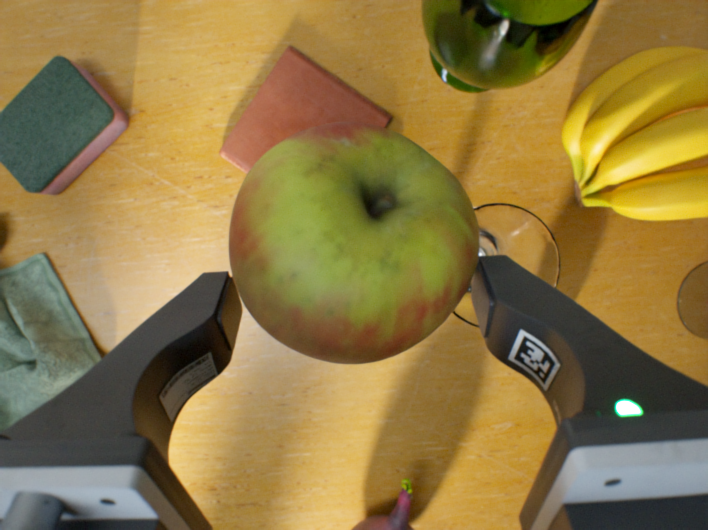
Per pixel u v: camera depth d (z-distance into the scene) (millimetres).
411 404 399
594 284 386
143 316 394
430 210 122
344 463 405
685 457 75
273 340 395
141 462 83
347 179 119
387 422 401
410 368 396
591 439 79
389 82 372
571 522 81
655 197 304
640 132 307
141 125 378
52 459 84
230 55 372
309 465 406
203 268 390
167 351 120
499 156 377
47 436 98
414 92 373
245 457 406
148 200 384
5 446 86
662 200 301
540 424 399
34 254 390
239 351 396
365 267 111
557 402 118
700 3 362
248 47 371
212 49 371
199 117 377
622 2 363
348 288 112
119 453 84
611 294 387
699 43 365
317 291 113
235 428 403
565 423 82
